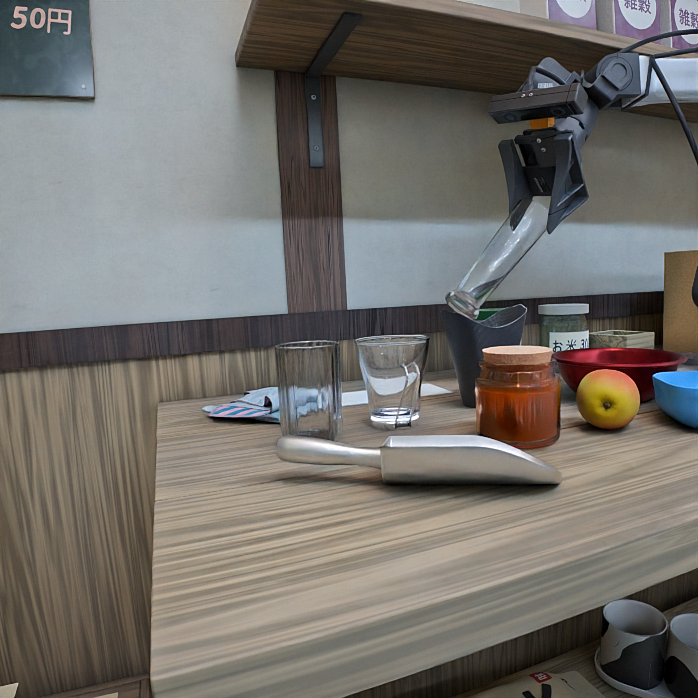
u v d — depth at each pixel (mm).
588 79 702
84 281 707
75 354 707
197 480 424
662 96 700
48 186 679
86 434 727
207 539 318
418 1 610
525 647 1066
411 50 723
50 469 713
